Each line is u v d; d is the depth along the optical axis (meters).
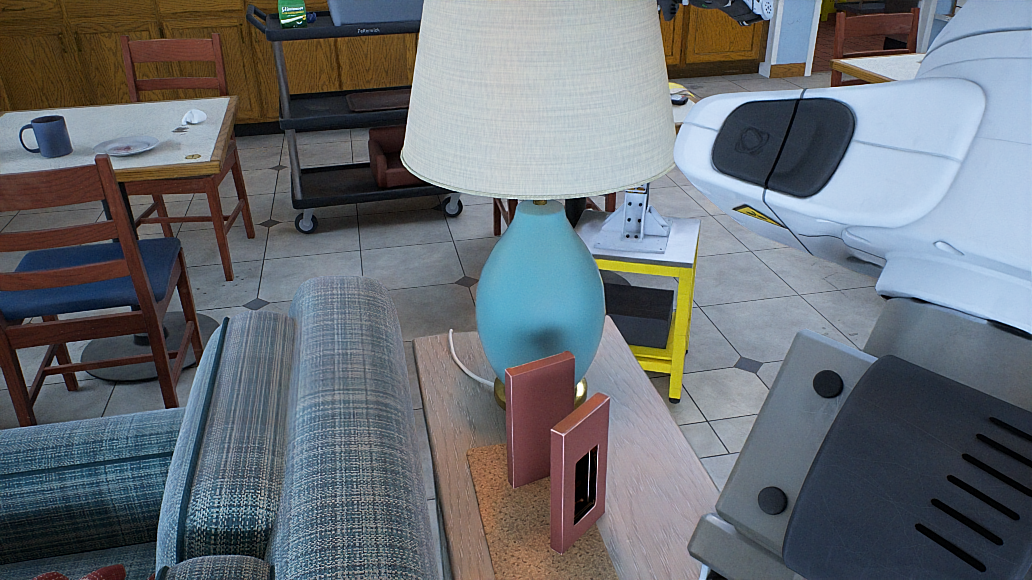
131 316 2.084
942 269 0.172
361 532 0.800
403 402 1.049
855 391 0.156
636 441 1.044
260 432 0.955
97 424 1.382
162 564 0.860
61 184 1.828
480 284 1.041
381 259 3.364
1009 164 0.155
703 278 3.161
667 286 3.107
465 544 0.891
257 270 3.291
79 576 1.286
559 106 0.804
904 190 0.167
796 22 5.911
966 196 0.160
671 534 0.899
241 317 1.179
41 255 2.299
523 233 0.992
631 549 0.880
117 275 2.000
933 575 0.141
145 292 2.043
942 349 0.170
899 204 0.167
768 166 0.190
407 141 0.922
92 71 4.544
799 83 5.904
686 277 2.231
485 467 0.998
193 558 0.791
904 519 0.144
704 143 0.200
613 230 2.382
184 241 3.562
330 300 1.236
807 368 0.178
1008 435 0.145
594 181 0.831
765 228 0.231
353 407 0.987
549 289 0.982
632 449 1.030
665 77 0.890
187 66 4.626
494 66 0.801
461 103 0.828
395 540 0.801
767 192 0.189
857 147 0.178
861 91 0.181
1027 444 0.143
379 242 3.518
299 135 4.958
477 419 1.092
